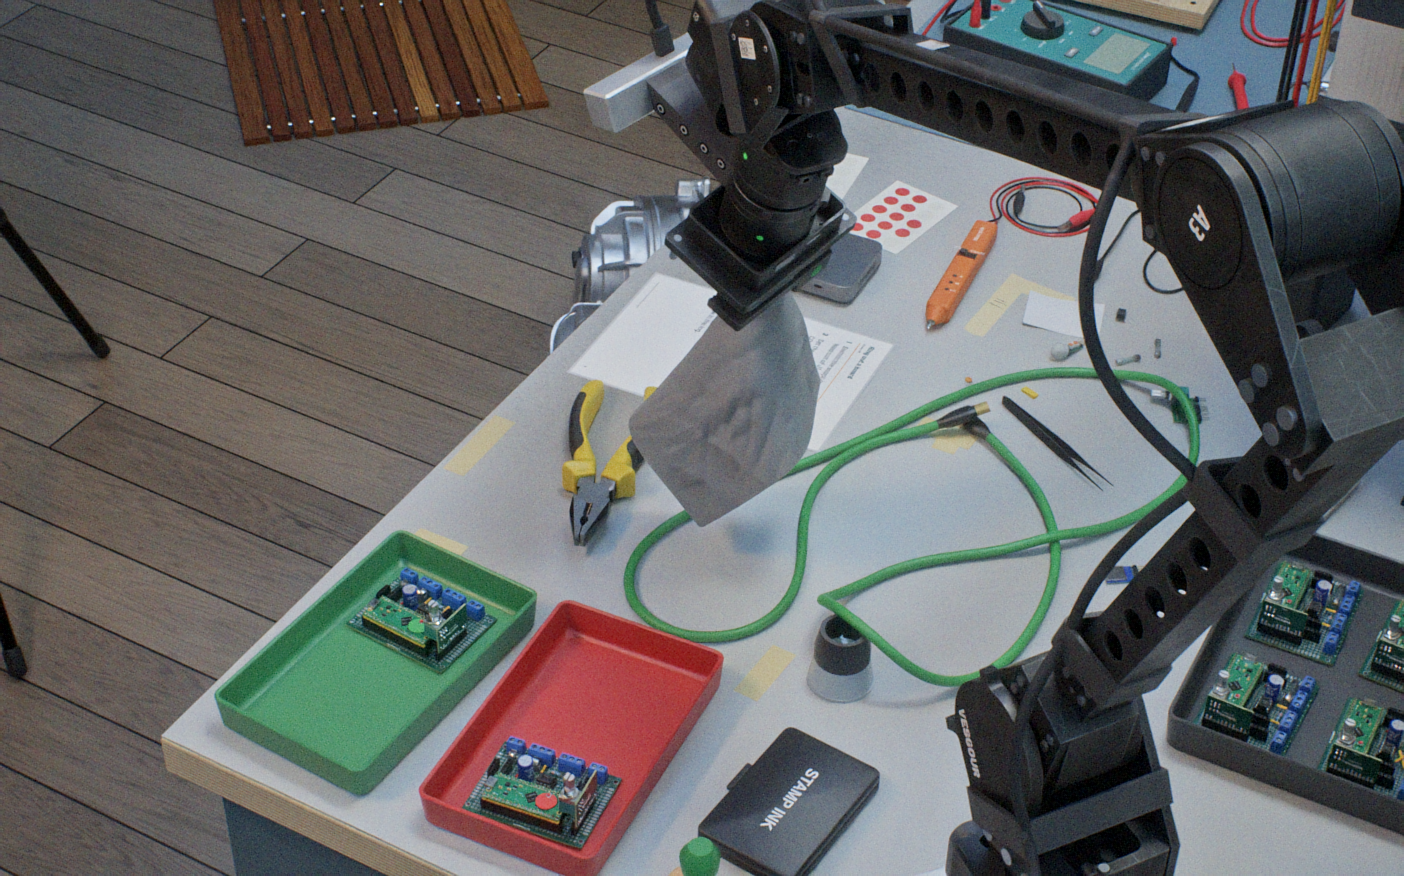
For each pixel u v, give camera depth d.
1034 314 1.781
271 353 3.211
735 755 1.416
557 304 3.315
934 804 1.387
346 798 1.382
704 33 1.316
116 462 3.019
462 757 1.394
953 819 1.378
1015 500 1.610
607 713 1.436
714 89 1.327
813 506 1.601
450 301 3.316
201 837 2.521
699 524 1.538
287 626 1.457
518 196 3.536
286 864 1.450
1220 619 1.479
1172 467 1.642
